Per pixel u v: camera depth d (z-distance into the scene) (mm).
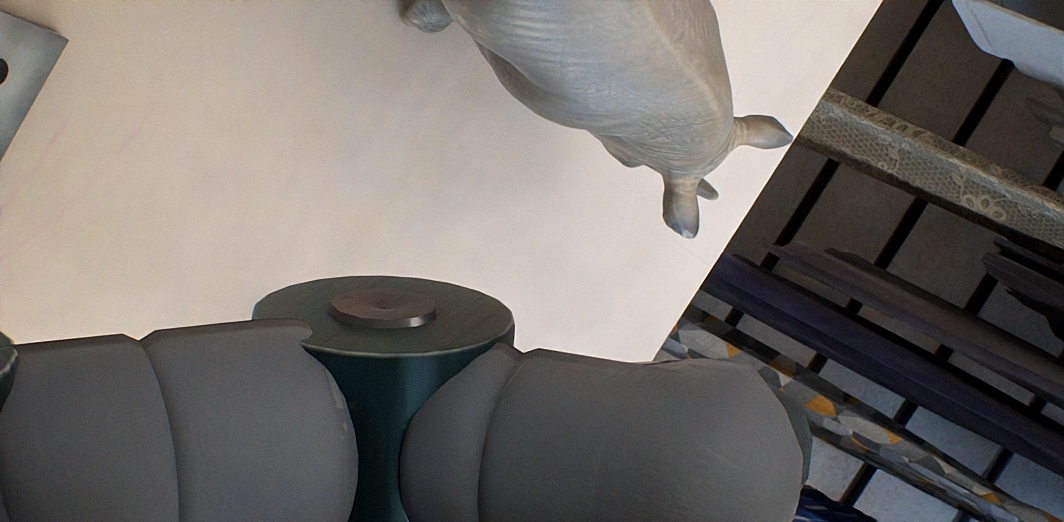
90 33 316
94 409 99
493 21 319
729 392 104
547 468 103
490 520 105
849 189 1775
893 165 1316
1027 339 1636
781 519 104
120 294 346
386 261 389
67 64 315
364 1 353
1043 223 1245
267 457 102
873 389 1699
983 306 1667
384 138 373
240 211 357
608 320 449
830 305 1502
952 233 1705
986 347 1192
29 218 324
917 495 1645
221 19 333
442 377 106
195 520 101
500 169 400
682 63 329
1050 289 1207
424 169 385
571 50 323
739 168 457
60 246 332
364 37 358
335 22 351
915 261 1716
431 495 106
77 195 329
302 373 105
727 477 102
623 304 450
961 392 1210
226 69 339
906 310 1221
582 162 417
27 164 319
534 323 431
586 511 103
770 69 447
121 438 99
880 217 1749
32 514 97
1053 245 1304
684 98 334
